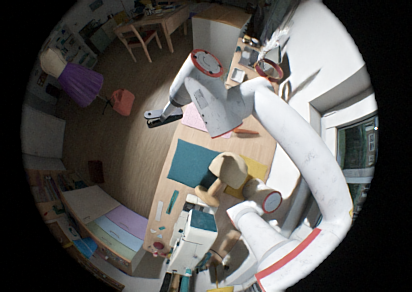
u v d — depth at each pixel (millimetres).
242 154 605
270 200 359
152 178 1287
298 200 298
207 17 838
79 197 647
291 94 548
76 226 305
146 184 1270
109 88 1547
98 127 1414
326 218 53
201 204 480
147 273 394
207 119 215
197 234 264
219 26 897
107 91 1537
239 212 351
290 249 64
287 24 477
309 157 115
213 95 198
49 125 834
